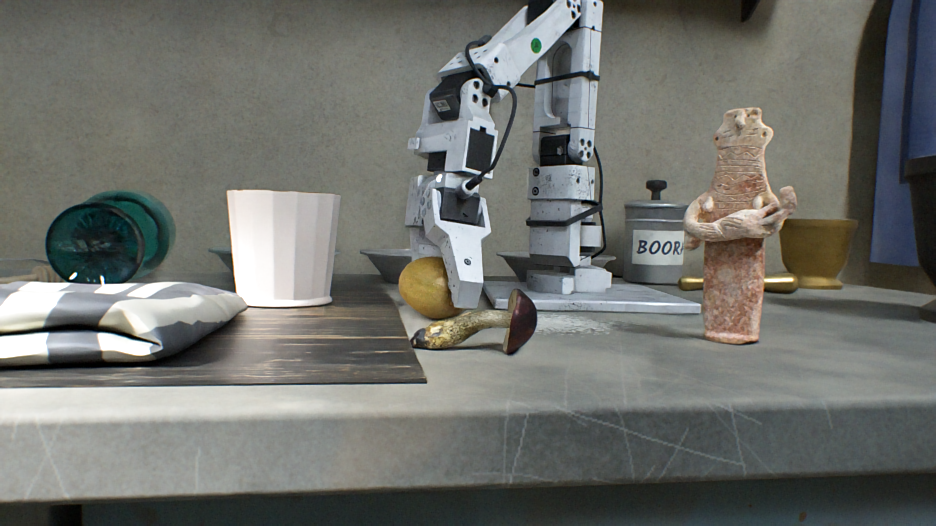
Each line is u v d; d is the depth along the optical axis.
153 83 0.802
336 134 0.840
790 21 0.927
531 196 0.583
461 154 0.457
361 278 0.779
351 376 0.282
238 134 0.821
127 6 0.792
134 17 0.794
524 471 0.252
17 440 0.223
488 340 0.385
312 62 0.830
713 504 0.295
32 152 0.786
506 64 0.487
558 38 0.569
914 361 0.356
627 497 0.288
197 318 0.328
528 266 0.735
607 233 0.904
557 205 0.564
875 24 0.947
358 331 0.397
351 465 0.241
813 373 0.318
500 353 0.347
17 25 0.775
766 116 0.930
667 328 0.451
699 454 0.263
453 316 0.481
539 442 0.252
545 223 0.568
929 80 0.895
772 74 0.927
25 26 0.777
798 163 0.942
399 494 0.273
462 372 0.300
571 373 0.304
